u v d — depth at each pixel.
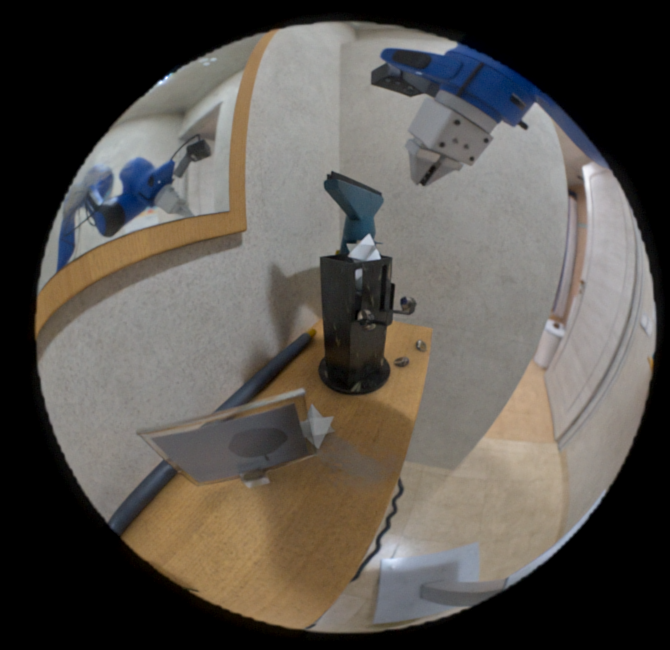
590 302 0.765
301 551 0.124
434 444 0.835
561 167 0.202
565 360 1.055
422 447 0.876
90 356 0.099
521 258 0.404
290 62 0.152
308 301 0.523
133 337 0.159
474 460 0.907
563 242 0.313
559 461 0.652
